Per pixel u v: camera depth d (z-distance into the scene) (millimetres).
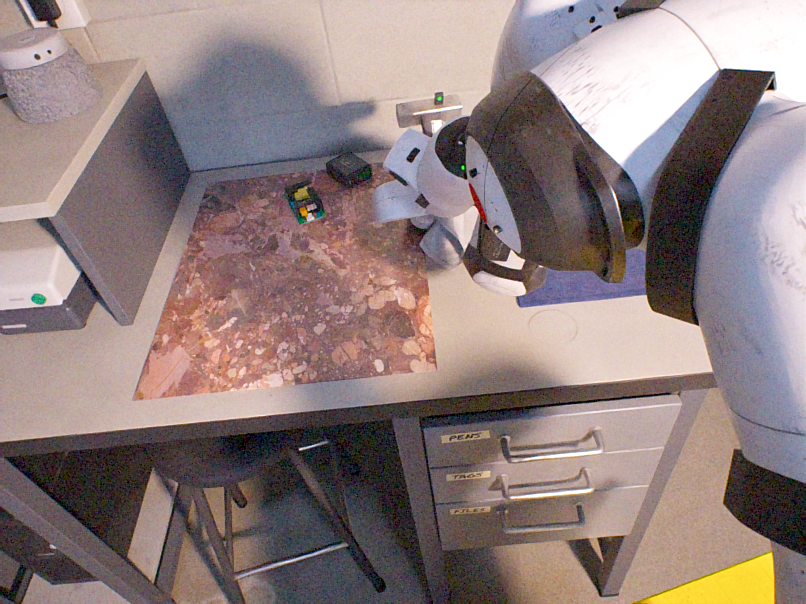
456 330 815
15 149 825
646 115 250
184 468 991
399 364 781
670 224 233
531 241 282
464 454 859
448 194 664
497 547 1498
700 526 1480
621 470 914
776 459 233
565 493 879
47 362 858
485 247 590
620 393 744
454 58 1059
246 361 814
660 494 1019
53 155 800
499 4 997
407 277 898
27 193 736
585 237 265
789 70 250
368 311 856
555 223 265
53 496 1181
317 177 1123
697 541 1455
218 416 756
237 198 1102
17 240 869
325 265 939
